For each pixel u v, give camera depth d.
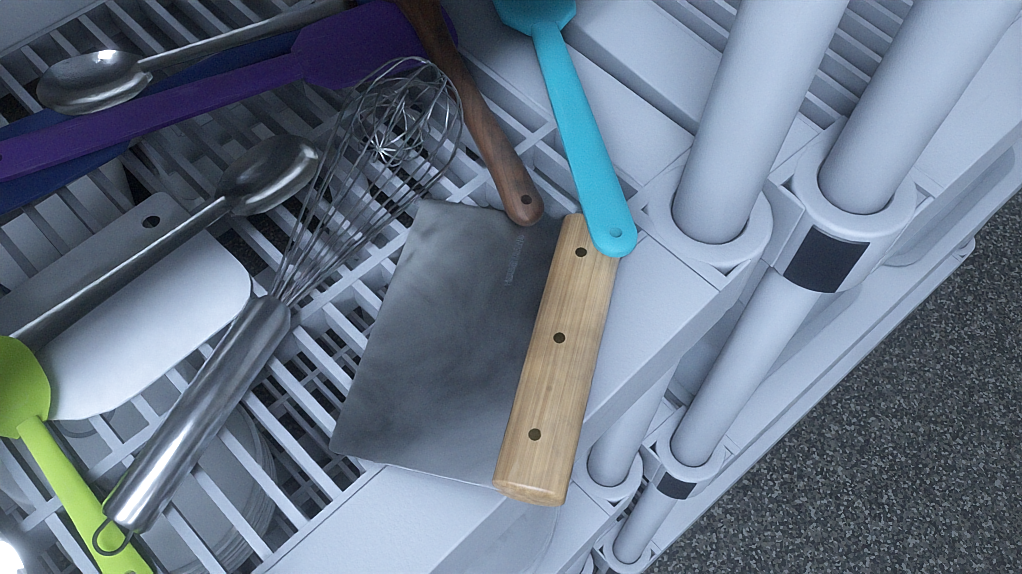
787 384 0.899
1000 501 1.522
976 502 1.520
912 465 1.551
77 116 0.476
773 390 0.895
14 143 0.453
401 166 0.502
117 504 0.355
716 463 0.854
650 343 0.428
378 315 0.430
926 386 1.630
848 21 0.555
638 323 0.433
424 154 1.874
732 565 1.452
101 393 0.403
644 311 0.437
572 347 0.401
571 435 0.381
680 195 0.453
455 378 0.408
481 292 0.432
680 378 0.888
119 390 0.404
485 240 0.449
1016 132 0.540
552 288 0.420
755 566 1.452
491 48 0.526
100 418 0.401
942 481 1.537
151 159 1.338
